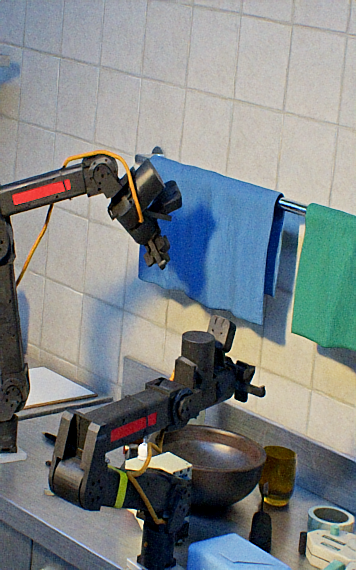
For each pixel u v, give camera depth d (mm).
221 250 3086
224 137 3197
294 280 3074
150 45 3350
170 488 2531
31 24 3657
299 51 3028
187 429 3009
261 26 3100
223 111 3195
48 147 3637
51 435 3133
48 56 3617
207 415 3255
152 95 3355
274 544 2761
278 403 3127
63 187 2899
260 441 3142
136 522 2775
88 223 3546
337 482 2992
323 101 2989
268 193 2995
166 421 2483
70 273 3604
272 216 2979
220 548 2534
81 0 3515
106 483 2352
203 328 3278
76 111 3552
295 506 2960
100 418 2359
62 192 2900
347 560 2638
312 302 2921
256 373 3169
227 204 3071
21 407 2970
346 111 2947
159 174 3213
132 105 3406
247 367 2637
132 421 2406
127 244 3447
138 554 2636
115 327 3494
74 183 2897
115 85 3444
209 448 3018
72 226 3588
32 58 3663
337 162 2972
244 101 3149
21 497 2818
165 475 2528
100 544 2656
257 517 2755
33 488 2869
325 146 2992
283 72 3063
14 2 3702
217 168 3218
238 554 2515
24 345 3753
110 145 3469
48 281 3668
